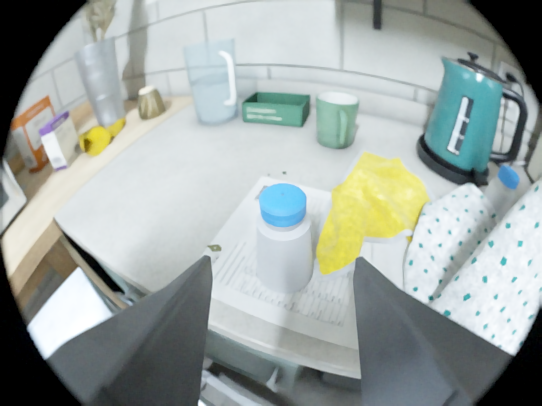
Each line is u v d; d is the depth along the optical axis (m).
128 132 0.593
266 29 0.543
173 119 0.618
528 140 0.404
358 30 0.467
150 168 0.442
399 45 0.451
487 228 0.253
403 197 0.345
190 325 0.070
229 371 0.908
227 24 0.560
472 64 0.263
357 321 0.085
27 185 0.459
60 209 0.367
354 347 0.204
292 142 0.481
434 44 0.406
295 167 0.418
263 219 0.204
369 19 0.435
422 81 0.486
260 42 0.575
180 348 0.061
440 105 0.359
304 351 0.206
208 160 0.447
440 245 0.258
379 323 0.066
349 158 0.436
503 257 0.148
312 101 0.633
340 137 0.406
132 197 0.380
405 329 0.050
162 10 0.562
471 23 0.315
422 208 0.328
